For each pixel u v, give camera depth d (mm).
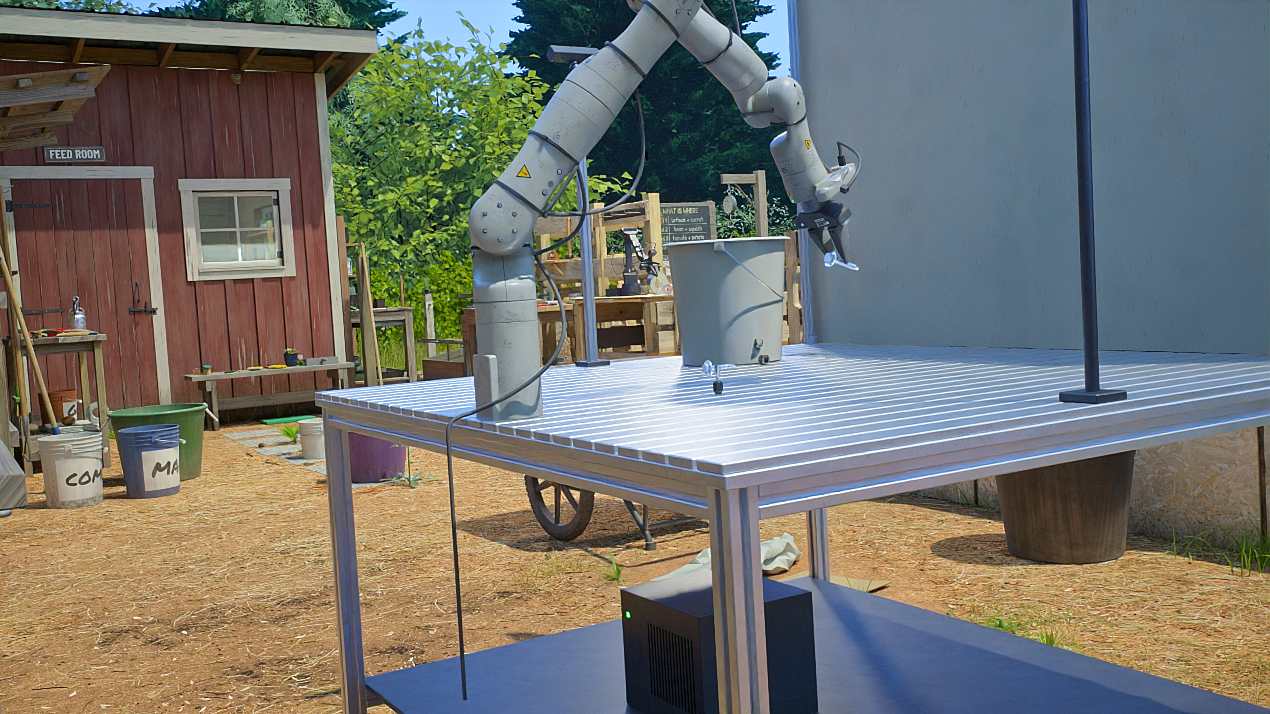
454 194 19884
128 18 9108
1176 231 2227
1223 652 3071
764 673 1275
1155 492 4299
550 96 24027
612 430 1556
